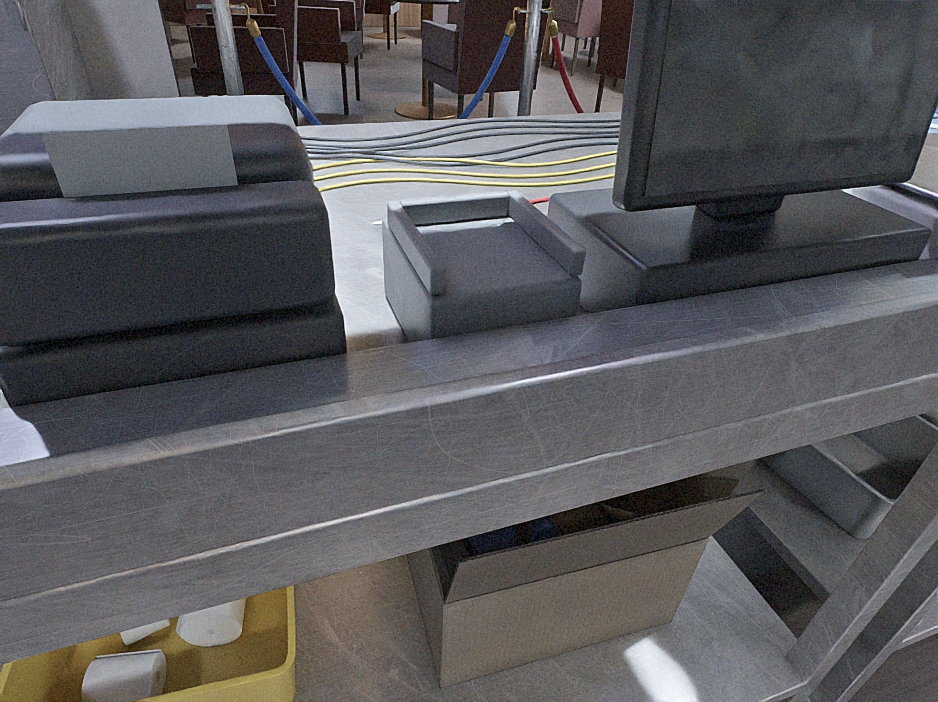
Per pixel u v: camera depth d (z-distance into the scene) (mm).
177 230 242
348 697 792
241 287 264
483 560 586
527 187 621
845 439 1250
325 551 271
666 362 277
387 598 912
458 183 619
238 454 222
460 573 602
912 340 342
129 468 209
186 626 798
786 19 327
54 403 258
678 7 303
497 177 640
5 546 210
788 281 384
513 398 256
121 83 1902
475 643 759
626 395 281
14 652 241
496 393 251
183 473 218
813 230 399
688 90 326
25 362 250
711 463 344
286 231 257
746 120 348
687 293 362
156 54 1890
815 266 389
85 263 236
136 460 209
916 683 1069
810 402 343
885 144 394
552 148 728
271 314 284
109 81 1888
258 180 282
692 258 355
